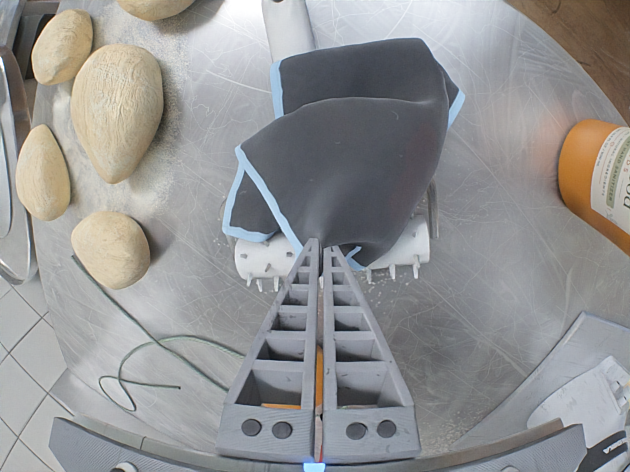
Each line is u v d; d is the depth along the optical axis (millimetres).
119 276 210
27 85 319
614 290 199
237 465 53
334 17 155
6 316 422
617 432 145
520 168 176
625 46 577
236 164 206
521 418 284
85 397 418
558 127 157
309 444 54
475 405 288
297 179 160
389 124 142
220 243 235
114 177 189
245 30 164
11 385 317
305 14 141
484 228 199
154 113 174
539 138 164
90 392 434
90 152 172
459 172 186
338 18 155
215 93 185
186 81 183
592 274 197
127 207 235
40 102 199
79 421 53
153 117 176
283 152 161
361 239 135
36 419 309
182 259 249
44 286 324
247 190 187
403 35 154
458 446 321
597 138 123
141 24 164
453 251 210
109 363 367
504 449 51
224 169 209
